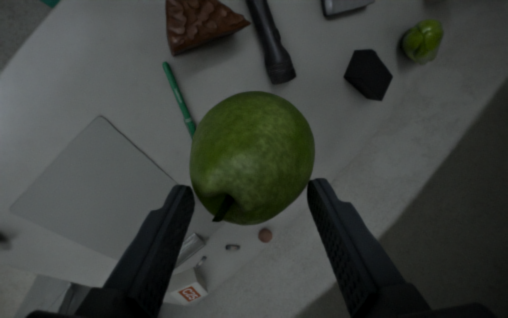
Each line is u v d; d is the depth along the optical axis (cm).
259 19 24.3
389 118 52.3
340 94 40.1
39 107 20.0
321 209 8.9
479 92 38.5
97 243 31.2
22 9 59.8
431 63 51.0
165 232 7.7
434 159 37.9
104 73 21.7
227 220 10.8
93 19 18.7
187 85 27.1
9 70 17.2
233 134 9.1
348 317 31.4
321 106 39.3
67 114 21.8
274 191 9.2
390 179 42.4
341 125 44.5
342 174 52.3
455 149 35.9
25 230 25.0
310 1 28.1
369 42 37.0
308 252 45.0
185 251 39.6
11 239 24.5
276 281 45.0
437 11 42.0
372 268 5.3
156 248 6.9
